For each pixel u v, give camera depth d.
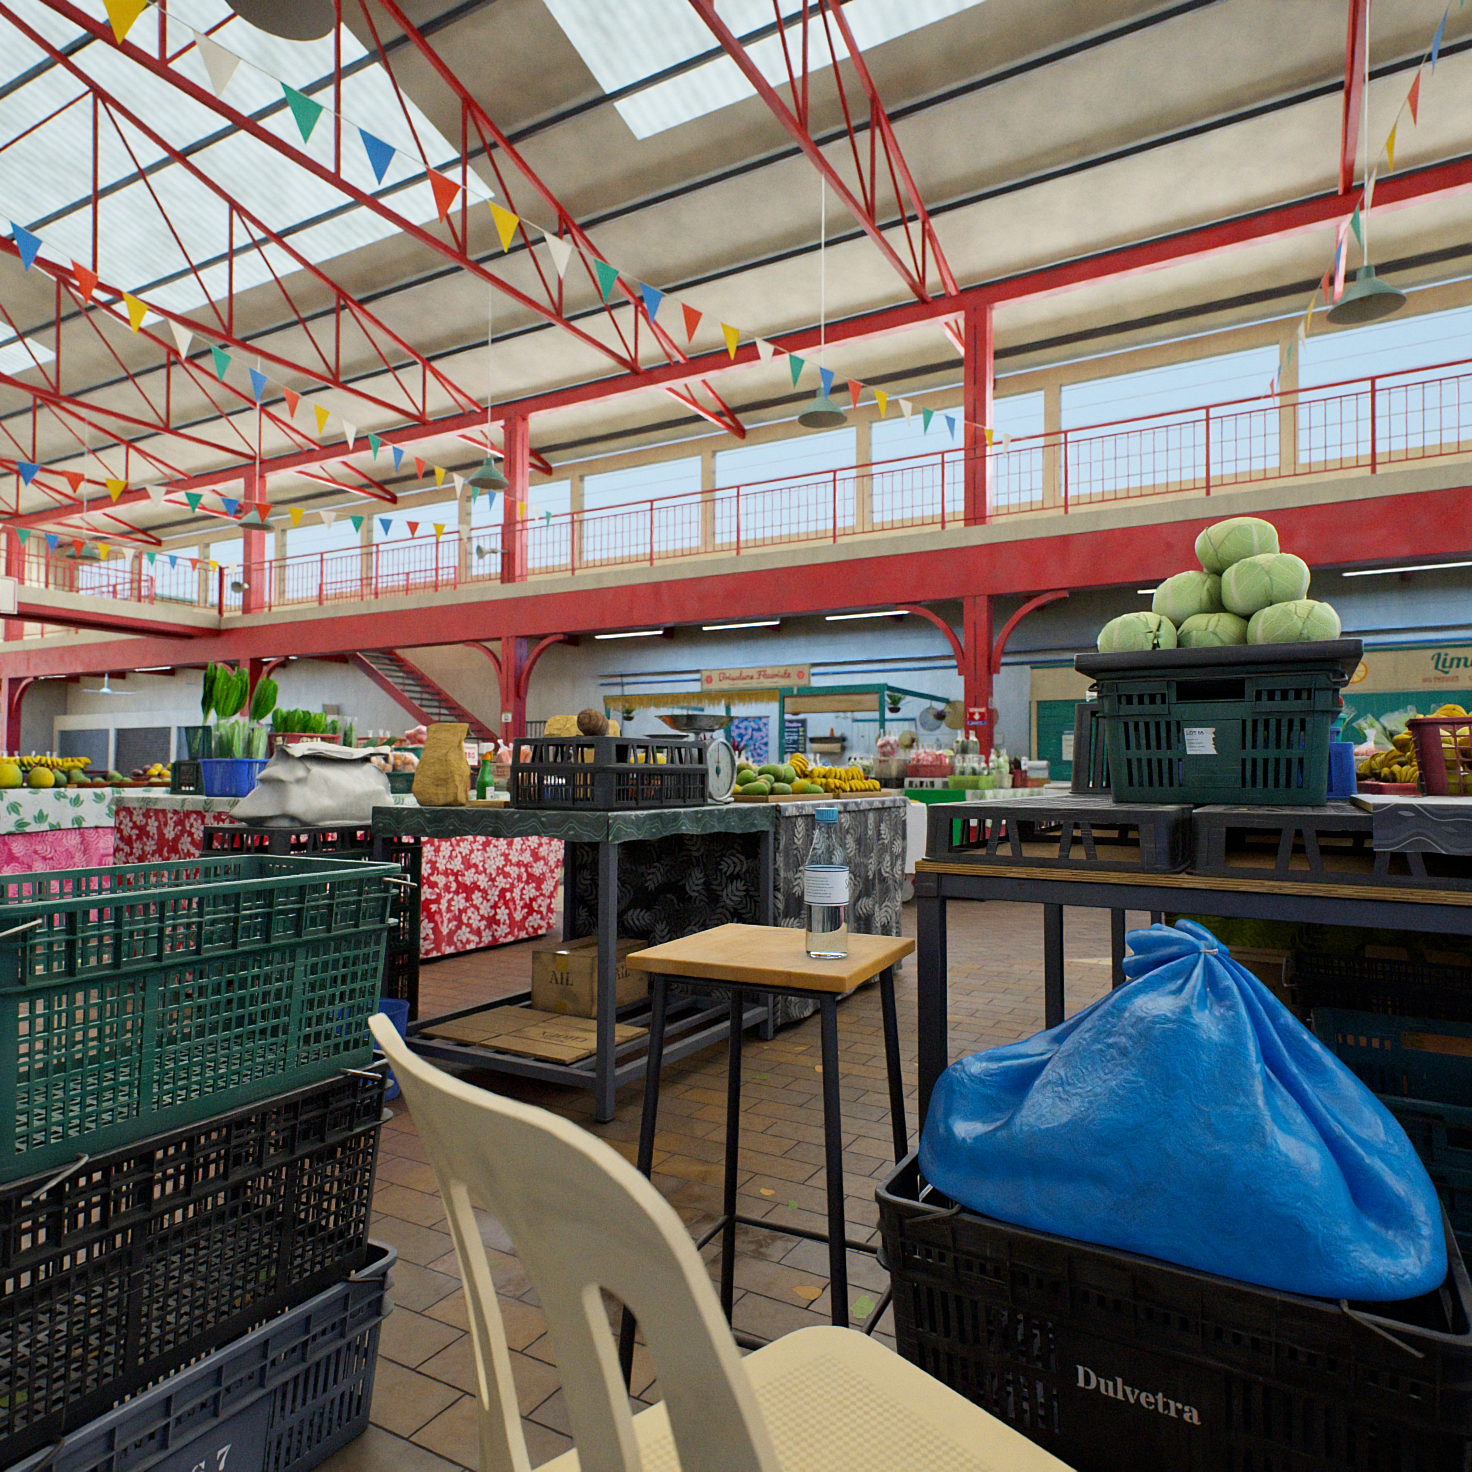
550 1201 0.514
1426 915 1.298
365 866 1.609
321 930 1.448
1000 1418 1.132
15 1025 1.109
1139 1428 1.058
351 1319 1.486
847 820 4.336
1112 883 1.480
